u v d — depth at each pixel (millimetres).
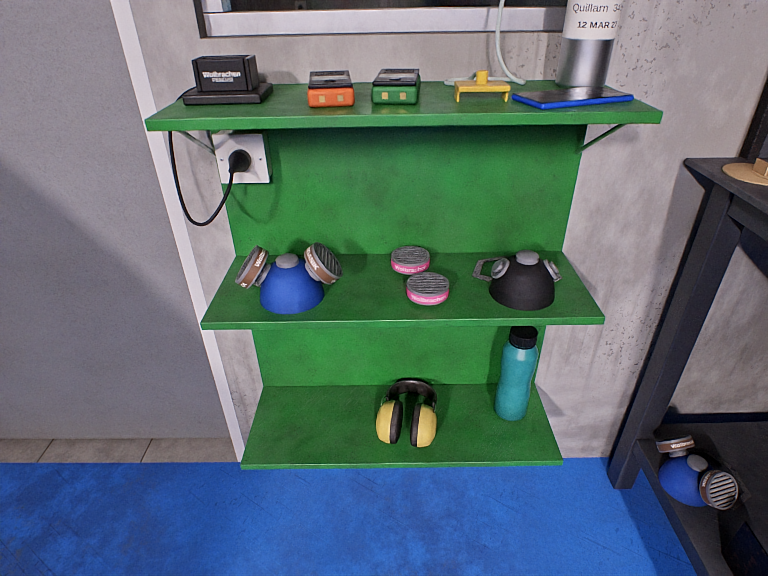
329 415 1082
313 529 1168
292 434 1038
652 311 1062
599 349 1120
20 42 834
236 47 773
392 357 1115
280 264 785
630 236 961
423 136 840
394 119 605
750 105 823
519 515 1190
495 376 1149
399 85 632
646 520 1171
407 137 841
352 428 1050
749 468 1059
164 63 785
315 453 995
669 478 1009
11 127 914
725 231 839
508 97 679
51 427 1375
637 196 914
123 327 1178
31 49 841
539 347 1101
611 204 923
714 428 1156
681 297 944
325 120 605
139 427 1374
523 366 968
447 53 779
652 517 1178
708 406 1226
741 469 1057
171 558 1111
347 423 1062
